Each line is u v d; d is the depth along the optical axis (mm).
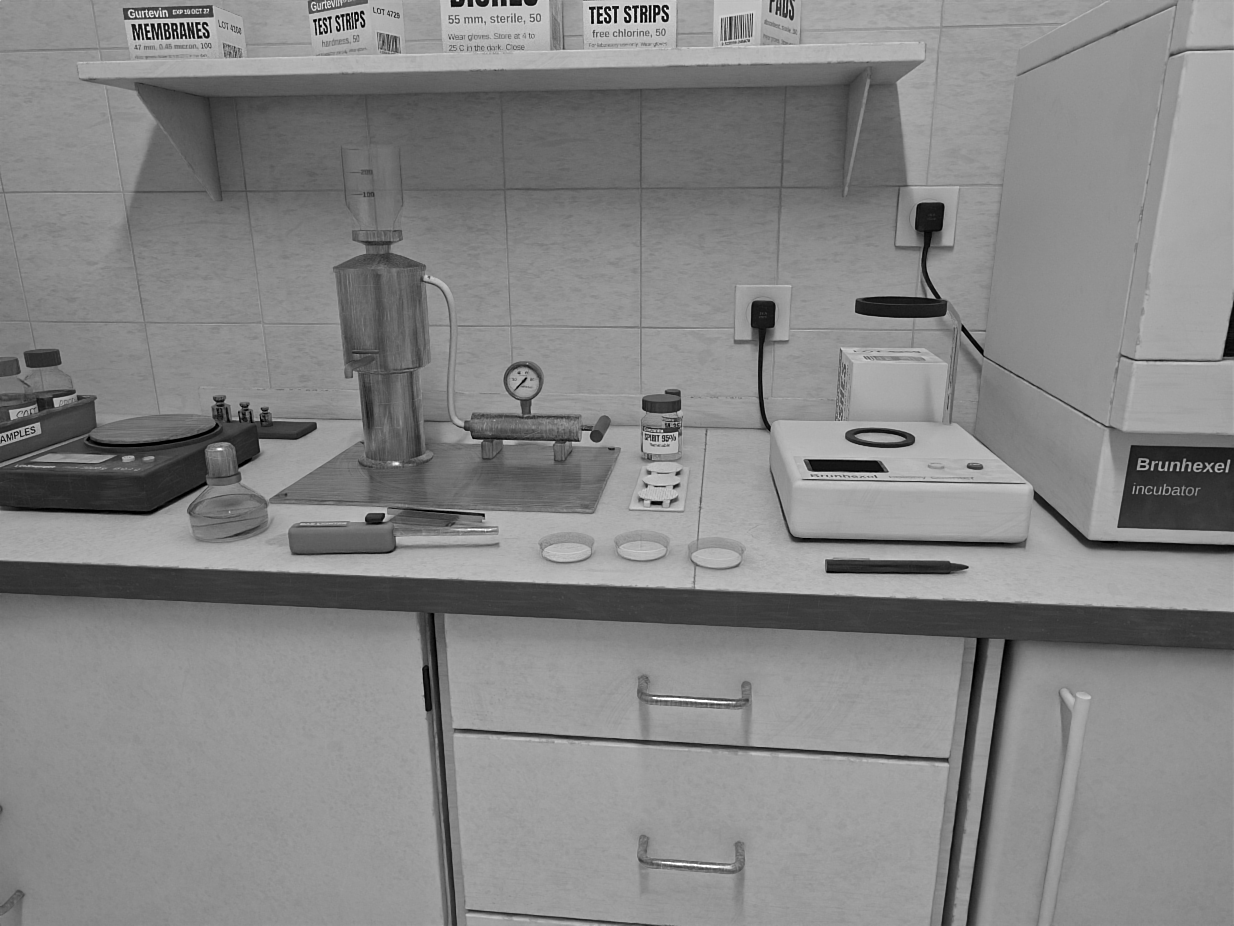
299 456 1223
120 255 1410
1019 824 844
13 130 1370
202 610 884
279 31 1283
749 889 909
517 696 873
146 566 849
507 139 1292
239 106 1321
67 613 903
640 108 1260
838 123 1237
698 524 955
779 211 1280
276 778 935
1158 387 786
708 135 1260
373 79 1144
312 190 1346
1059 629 763
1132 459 840
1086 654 787
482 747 895
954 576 816
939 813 858
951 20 1184
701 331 1343
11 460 1210
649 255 1318
